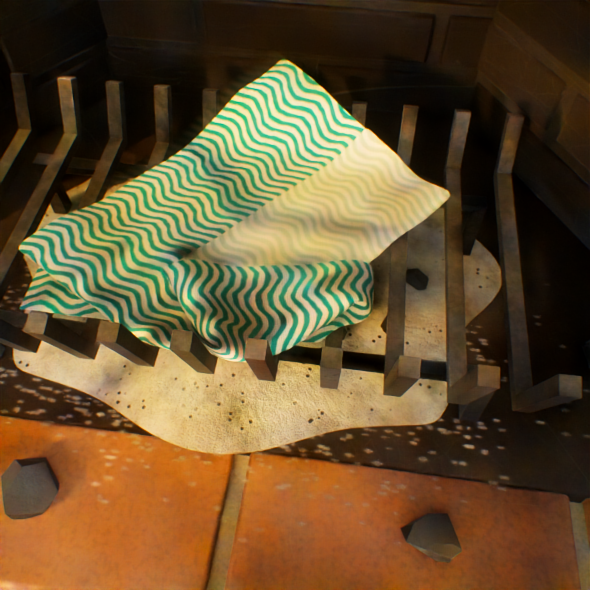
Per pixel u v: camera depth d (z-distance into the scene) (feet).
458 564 1.385
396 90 2.249
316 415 1.594
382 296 1.802
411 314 1.769
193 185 1.715
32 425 1.588
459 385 1.255
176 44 2.237
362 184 1.706
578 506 1.482
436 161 2.193
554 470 1.515
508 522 1.440
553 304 1.816
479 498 1.473
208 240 1.594
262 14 2.075
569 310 1.803
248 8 2.065
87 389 1.647
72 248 1.546
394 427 1.583
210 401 1.608
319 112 1.723
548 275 1.882
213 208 1.666
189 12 2.120
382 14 2.017
